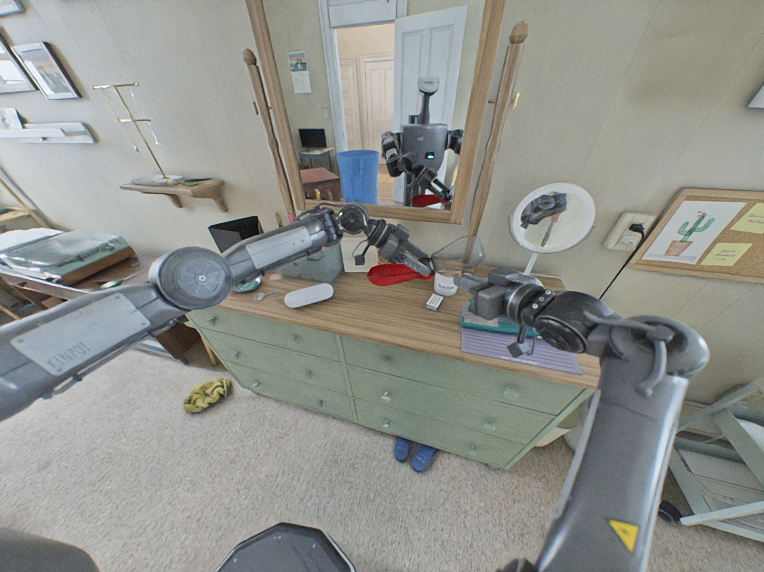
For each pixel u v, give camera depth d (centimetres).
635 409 21.1
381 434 121.3
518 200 78.3
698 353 21.6
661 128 59.3
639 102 57.7
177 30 75.6
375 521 96.0
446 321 70.2
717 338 87.5
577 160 67.8
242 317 83.5
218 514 98.7
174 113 93.2
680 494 99.9
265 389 122.6
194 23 73.2
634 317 25.7
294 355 90.1
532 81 60.7
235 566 70.3
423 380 75.7
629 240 71.5
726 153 58.7
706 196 63.8
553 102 61.9
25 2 83.1
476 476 106.7
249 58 67.7
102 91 89.7
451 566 86.1
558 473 106.8
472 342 63.5
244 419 128.7
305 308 76.1
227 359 111.9
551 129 65.3
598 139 63.8
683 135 58.9
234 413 131.3
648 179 65.9
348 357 80.0
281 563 70.6
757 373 91.4
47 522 97.5
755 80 50.9
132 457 115.6
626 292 86.6
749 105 52.6
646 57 53.2
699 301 81.5
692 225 68.4
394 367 75.8
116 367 156.5
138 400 138.3
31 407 136.3
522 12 54.3
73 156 123.5
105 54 86.6
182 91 87.1
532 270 91.6
